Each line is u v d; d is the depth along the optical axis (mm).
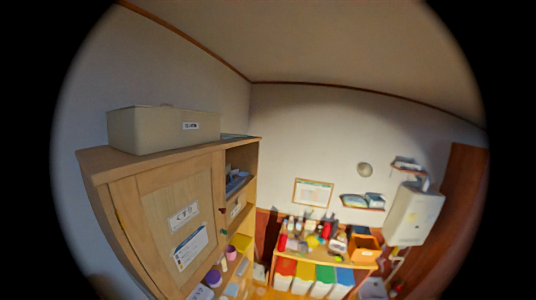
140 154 211
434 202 785
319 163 1285
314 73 926
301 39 533
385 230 1118
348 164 1208
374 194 1185
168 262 257
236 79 1026
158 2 241
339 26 390
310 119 1225
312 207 1398
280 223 1541
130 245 173
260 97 1308
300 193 1394
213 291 536
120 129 213
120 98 313
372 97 1021
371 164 1144
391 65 542
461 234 525
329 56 645
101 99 250
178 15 339
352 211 1283
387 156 1083
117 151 227
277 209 1519
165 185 253
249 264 1025
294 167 1363
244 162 865
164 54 423
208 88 749
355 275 1127
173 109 269
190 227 343
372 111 1048
